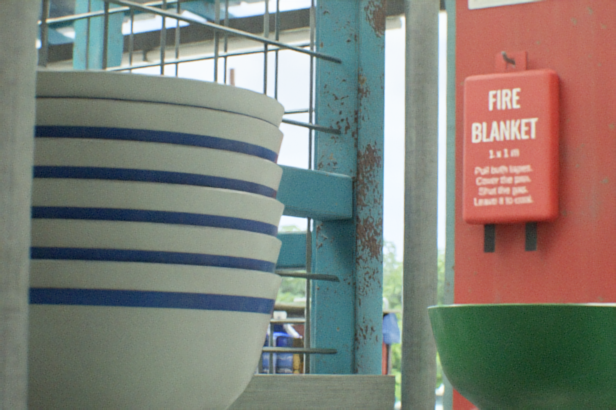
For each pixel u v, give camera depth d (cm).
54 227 52.6
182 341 54.2
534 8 278.0
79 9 353.9
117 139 53.4
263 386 95.6
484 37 283.5
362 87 110.5
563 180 271.6
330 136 111.1
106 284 52.7
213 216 54.9
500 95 274.6
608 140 267.2
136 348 53.4
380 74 112.3
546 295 271.5
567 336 83.0
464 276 281.5
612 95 267.5
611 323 83.0
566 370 83.3
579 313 82.8
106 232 52.8
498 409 87.0
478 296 279.4
